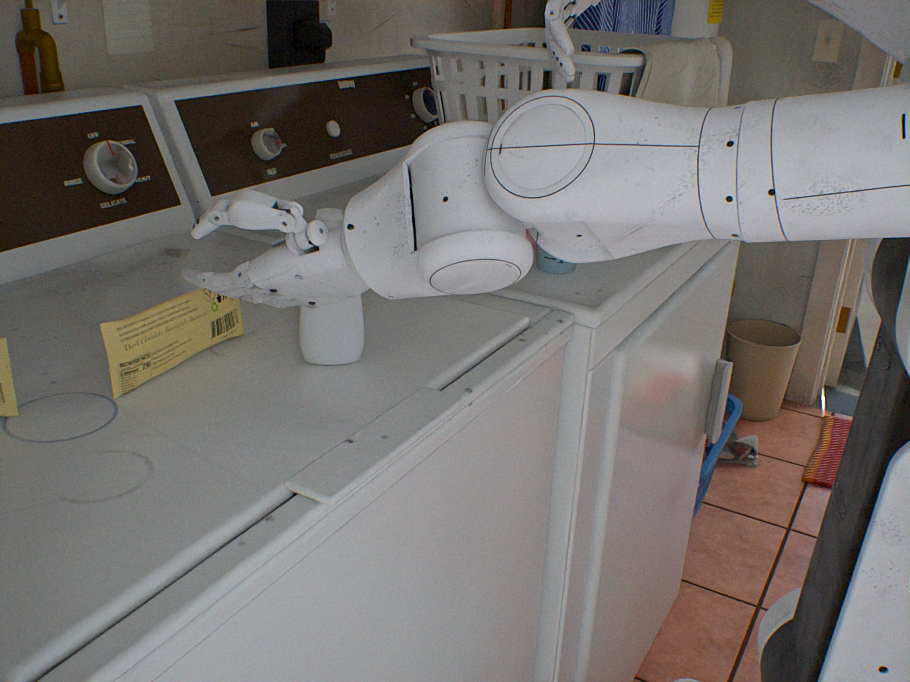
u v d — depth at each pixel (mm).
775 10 2486
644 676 1682
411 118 1611
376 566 672
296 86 1370
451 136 554
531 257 559
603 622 1248
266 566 539
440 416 684
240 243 1108
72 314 852
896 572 680
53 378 722
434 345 816
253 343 804
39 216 979
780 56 2518
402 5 1917
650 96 1144
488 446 811
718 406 1547
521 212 511
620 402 1061
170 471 598
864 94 452
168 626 471
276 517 564
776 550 2072
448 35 1337
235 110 1254
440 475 735
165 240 1088
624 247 540
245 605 528
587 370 967
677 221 497
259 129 1287
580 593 1146
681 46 1200
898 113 433
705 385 1513
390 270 576
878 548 677
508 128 523
